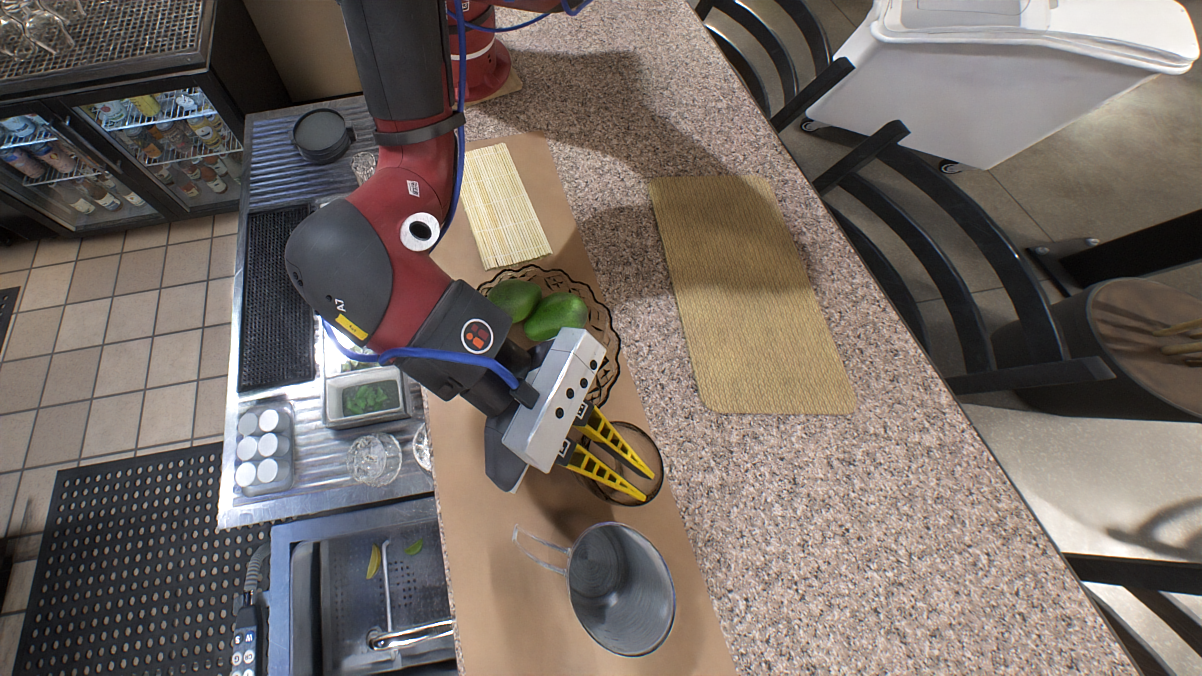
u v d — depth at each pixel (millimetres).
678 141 886
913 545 567
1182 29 1379
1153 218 1825
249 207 1243
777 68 1180
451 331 314
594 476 347
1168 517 1375
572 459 364
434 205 427
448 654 889
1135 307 1336
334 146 1249
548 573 577
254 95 1735
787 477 610
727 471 618
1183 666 1224
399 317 338
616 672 527
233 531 1511
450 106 433
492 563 586
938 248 881
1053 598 535
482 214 825
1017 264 768
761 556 572
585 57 1011
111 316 1919
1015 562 553
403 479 905
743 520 591
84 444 1680
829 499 596
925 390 649
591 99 952
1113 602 1293
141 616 1424
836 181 1001
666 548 581
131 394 1757
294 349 1030
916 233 910
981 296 1723
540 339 684
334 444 941
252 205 1244
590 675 529
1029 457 1471
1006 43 1489
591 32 1049
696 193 822
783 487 605
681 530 589
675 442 639
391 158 449
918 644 524
